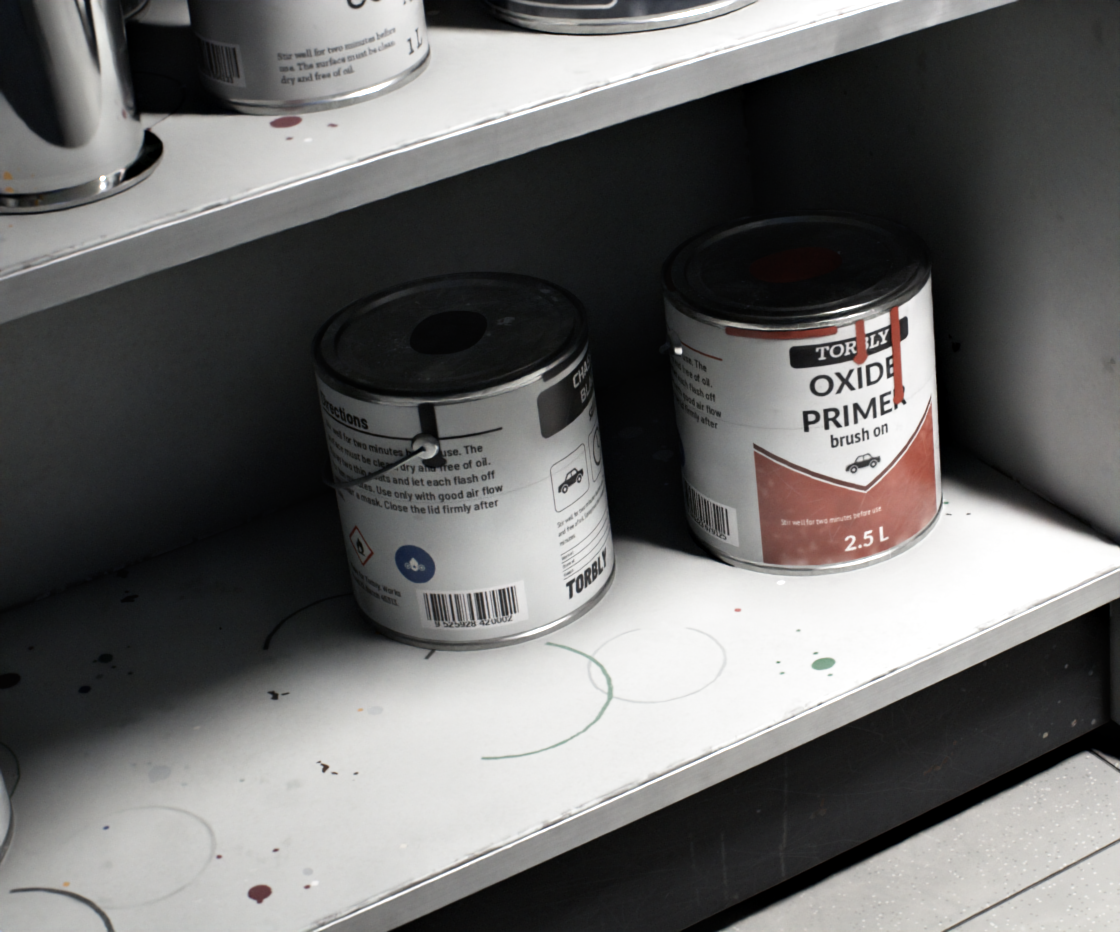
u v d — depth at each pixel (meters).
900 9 1.212
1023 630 1.418
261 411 1.540
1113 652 1.509
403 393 1.351
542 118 1.121
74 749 1.356
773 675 1.375
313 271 1.526
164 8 1.279
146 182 1.073
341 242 1.530
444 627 1.411
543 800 1.290
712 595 1.450
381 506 1.386
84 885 1.250
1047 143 1.403
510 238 1.598
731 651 1.398
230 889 1.241
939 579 1.447
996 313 1.499
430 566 1.393
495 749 1.332
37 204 1.051
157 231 1.035
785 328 1.387
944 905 1.428
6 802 1.289
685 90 1.159
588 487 1.422
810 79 1.587
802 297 1.415
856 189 1.584
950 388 1.567
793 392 1.405
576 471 1.407
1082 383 1.448
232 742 1.353
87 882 1.252
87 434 1.478
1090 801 1.501
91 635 1.457
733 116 1.662
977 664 1.449
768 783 1.388
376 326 1.423
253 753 1.343
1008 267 1.473
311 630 1.446
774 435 1.420
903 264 1.446
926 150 1.505
